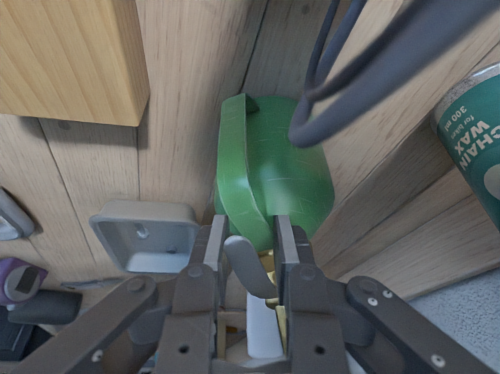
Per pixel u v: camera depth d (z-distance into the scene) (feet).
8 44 0.411
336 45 0.335
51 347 0.231
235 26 0.511
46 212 1.003
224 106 0.496
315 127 0.176
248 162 0.512
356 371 1.575
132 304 0.270
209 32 0.518
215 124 0.694
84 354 0.226
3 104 0.492
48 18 0.383
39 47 0.414
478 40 0.542
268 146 0.521
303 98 0.306
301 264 0.322
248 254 0.348
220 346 2.288
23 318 1.553
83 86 0.466
